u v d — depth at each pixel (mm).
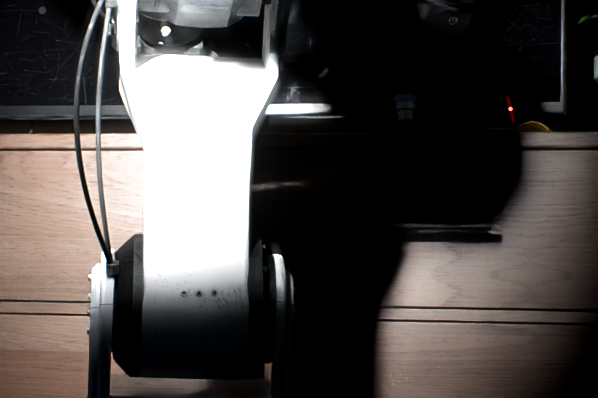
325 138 2147
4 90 2539
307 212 2146
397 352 2107
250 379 1800
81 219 2203
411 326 2106
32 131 2596
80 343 2188
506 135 2103
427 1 2292
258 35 2471
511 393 2075
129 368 1703
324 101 2442
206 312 1677
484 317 2091
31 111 2529
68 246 2203
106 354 1702
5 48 2545
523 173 2097
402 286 2113
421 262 2111
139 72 1721
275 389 1730
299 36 2458
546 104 2380
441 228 2072
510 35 2399
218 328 1680
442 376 2093
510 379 2077
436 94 2411
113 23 1732
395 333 2109
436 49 2313
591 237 2074
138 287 1674
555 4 2390
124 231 2190
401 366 2104
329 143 2145
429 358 2098
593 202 2077
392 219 2124
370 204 2131
